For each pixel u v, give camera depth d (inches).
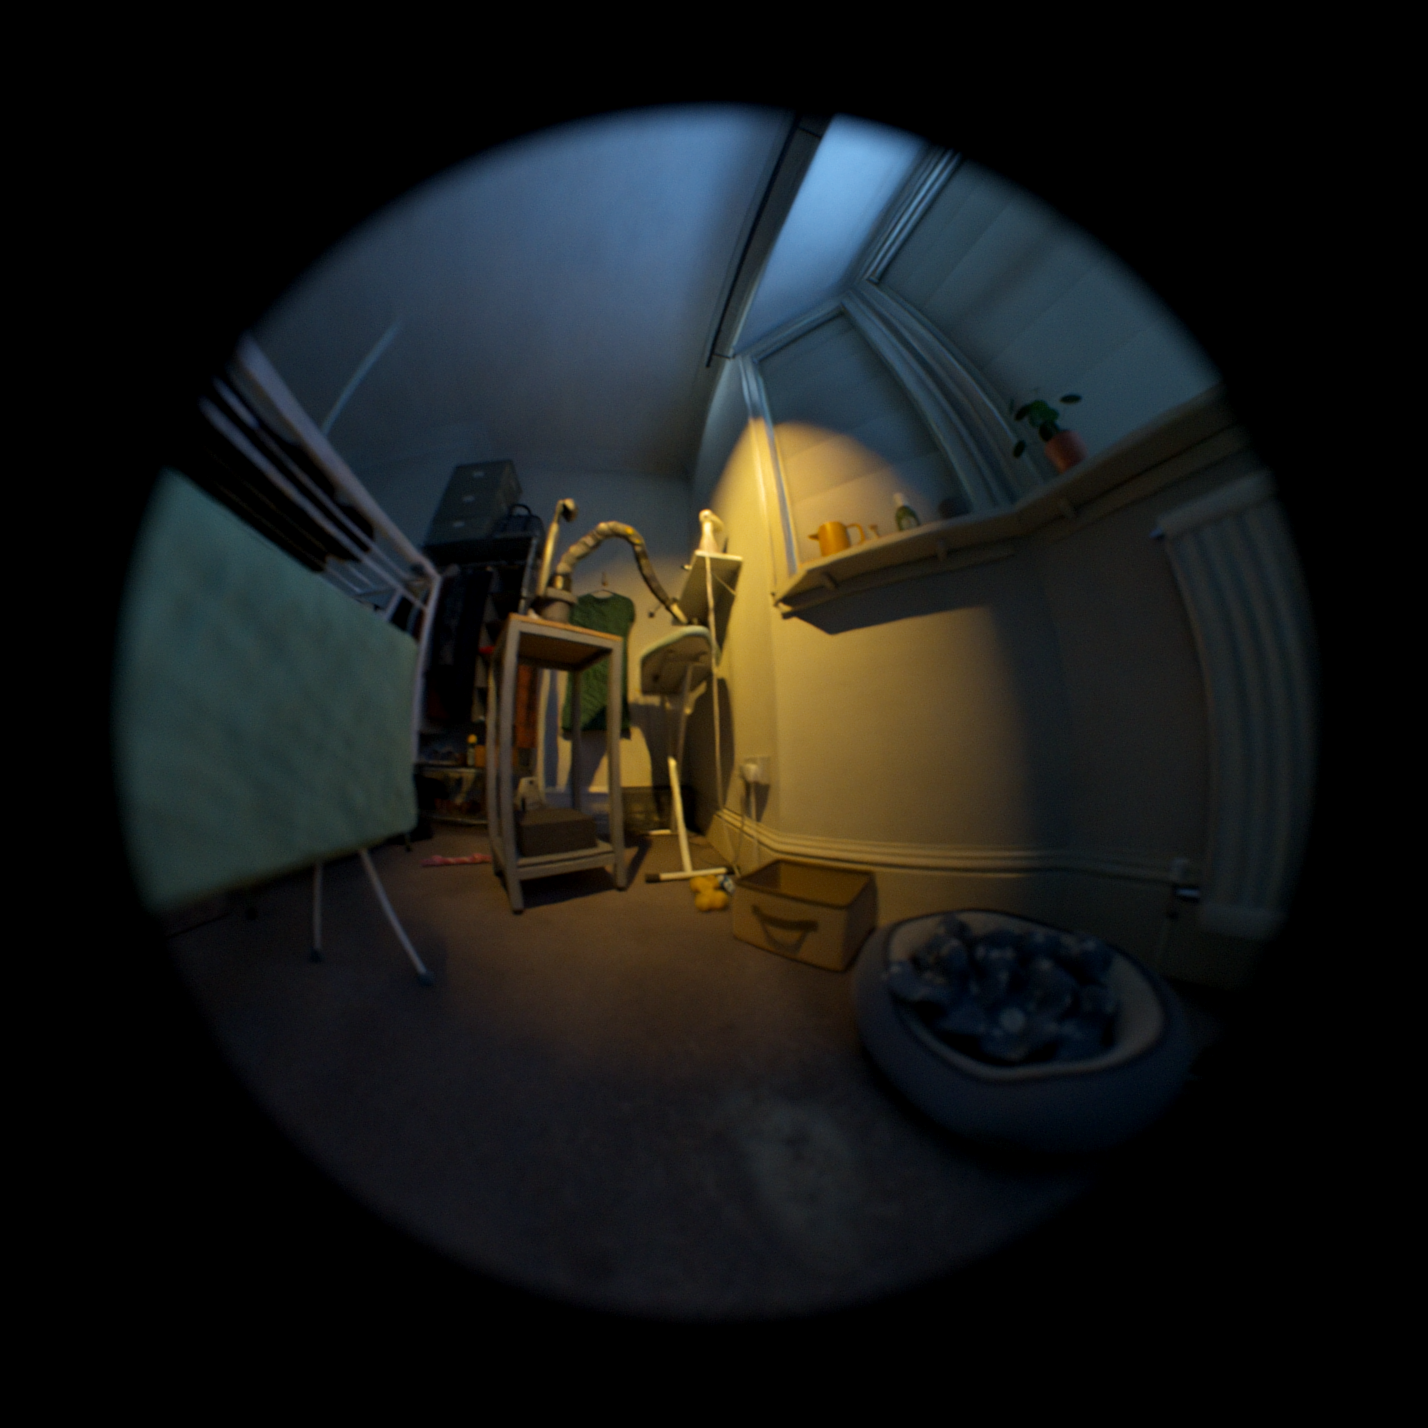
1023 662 19.25
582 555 43.36
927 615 25.16
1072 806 15.58
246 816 3.33
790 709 34.79
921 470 25.01
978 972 11.27
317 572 10.93
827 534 28.30
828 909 20.57
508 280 21.93
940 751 24.08
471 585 56.50
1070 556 14.50
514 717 64.92
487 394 50.88
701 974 20.70
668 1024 14.93
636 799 69.94
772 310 33.75
